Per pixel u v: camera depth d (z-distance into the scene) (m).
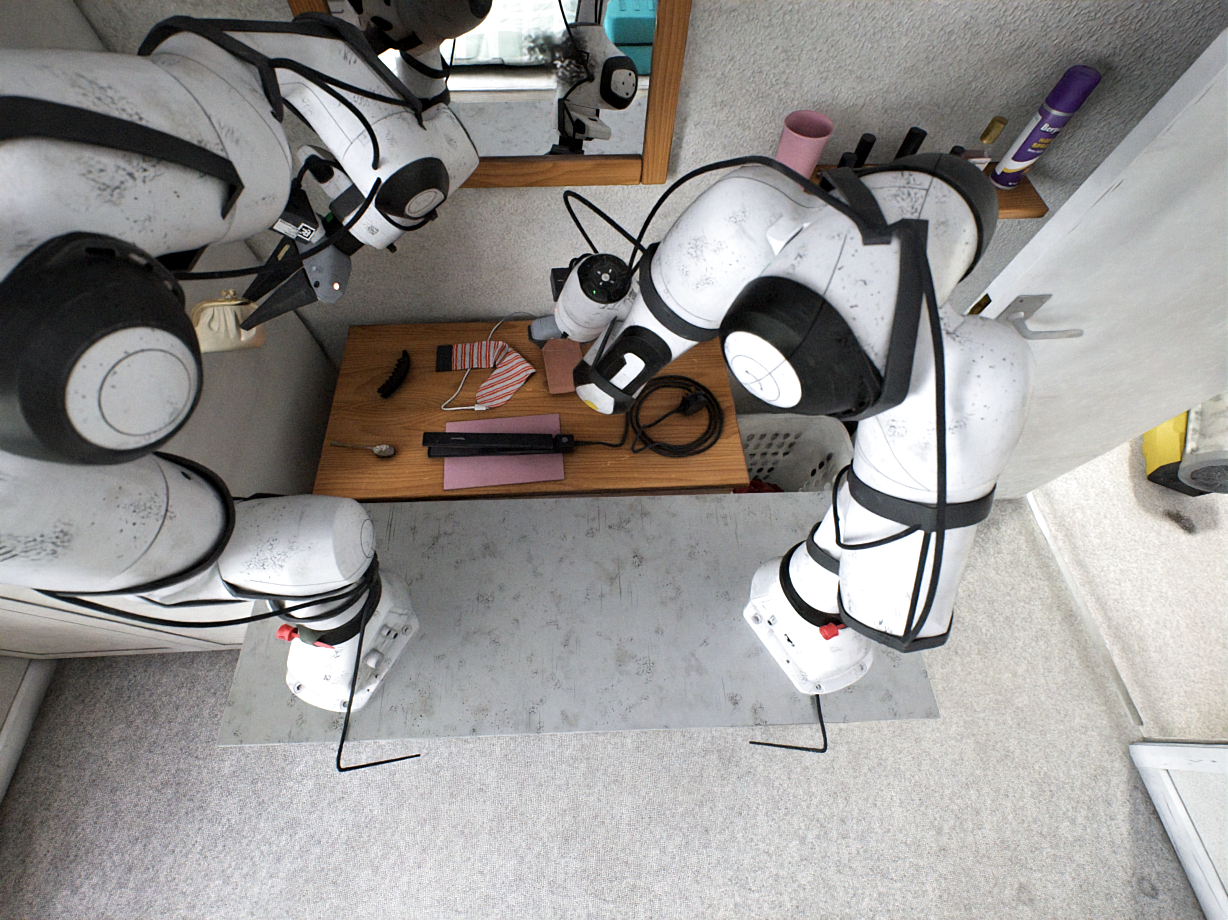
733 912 1.339
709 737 1.524
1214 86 0.624
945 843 1.414
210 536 0.420
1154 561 1.796
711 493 1.038
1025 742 1.531
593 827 1.418
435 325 1.152
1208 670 1.633
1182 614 1.713
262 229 0.387
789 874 1.377
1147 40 0.752
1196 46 0.762
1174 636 1.680
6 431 0.237
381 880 1.358
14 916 1.313
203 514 0.411
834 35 0.726
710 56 0.741
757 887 1.364
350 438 1.015
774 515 0.941
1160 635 1.680
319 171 0.599
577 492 0.978
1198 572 1.781
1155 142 0.684
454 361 1.104
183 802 1.430
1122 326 1.025
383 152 0.510
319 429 1.198
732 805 1.447
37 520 0.296
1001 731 1.544
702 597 0.870
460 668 0.813
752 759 1.500
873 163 0.900
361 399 1.058
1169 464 1.857
